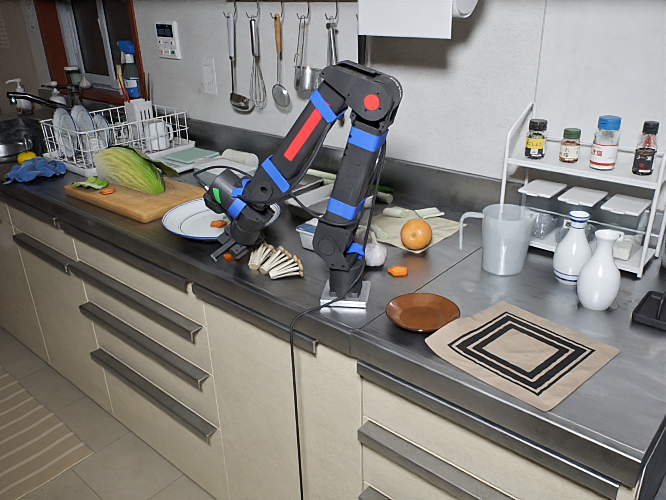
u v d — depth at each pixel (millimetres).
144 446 1947
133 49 2316
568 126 1265
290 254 1202
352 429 1103
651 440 738
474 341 944
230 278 1165
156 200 1537
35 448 1947
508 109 1339
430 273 1170
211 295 1212
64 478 1830
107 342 1765
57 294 1912
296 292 1113
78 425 2049
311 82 1600
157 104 2263
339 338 992
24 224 1897
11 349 2494
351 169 959
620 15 1131
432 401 893
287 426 1251
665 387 830
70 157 1941
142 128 2143
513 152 1366
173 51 2064
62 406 2145
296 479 1300
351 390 1066
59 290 1887
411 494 1055
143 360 1634
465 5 1115
